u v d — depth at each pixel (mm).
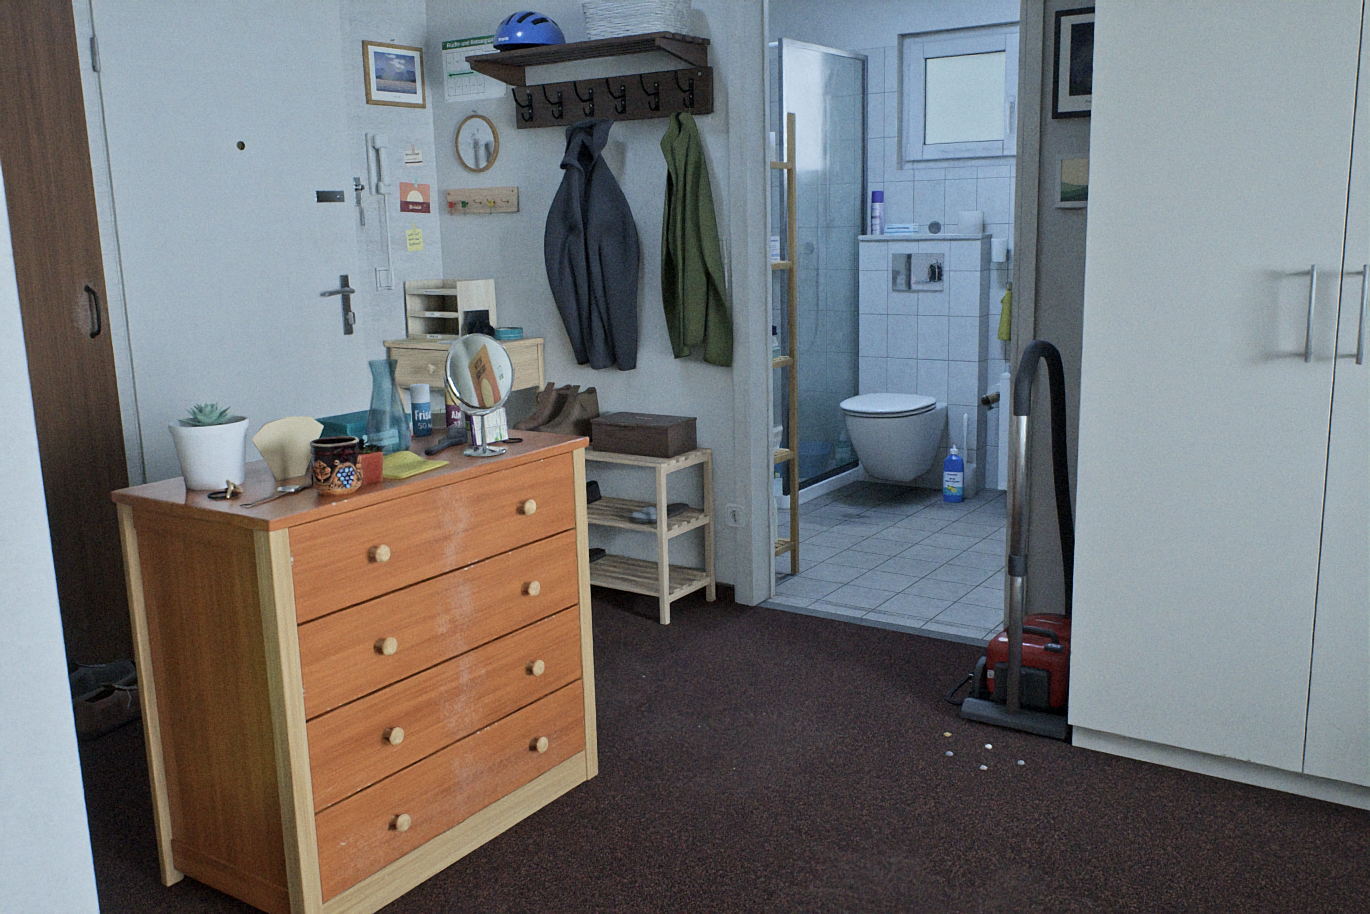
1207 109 2461
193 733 2282
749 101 3714
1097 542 2743
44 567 1324
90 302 3393
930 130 5532
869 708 3162
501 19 4184
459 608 2398
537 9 4090
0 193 1251
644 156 3953
